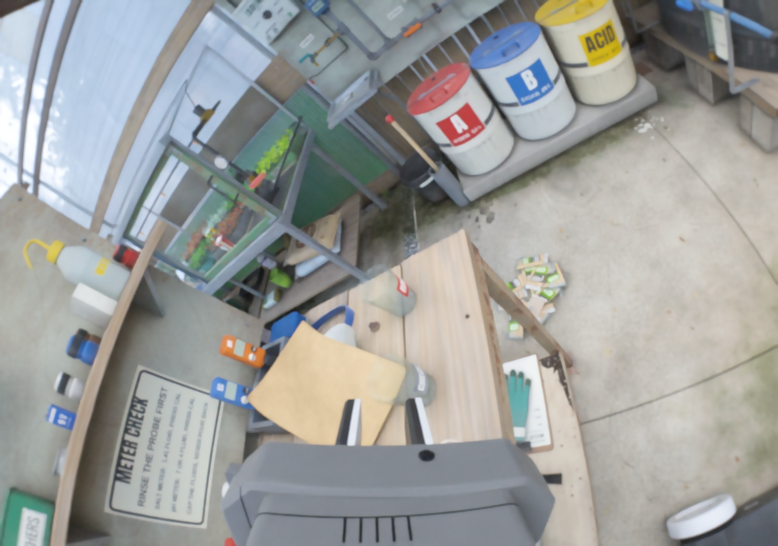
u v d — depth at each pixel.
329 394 0.559
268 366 0.691
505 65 1.260
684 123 1.129
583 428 0.966
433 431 0.443
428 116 1.501
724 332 0.761
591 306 1.154
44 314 0.429
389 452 0.107
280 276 2.314
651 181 1.168
